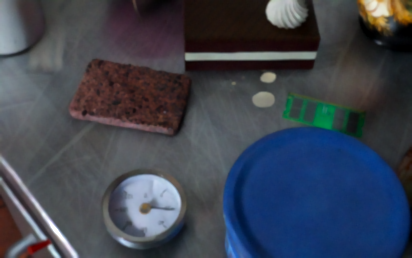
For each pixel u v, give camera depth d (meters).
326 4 0.597
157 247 0.435
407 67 0.549
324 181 0.363
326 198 0.356
